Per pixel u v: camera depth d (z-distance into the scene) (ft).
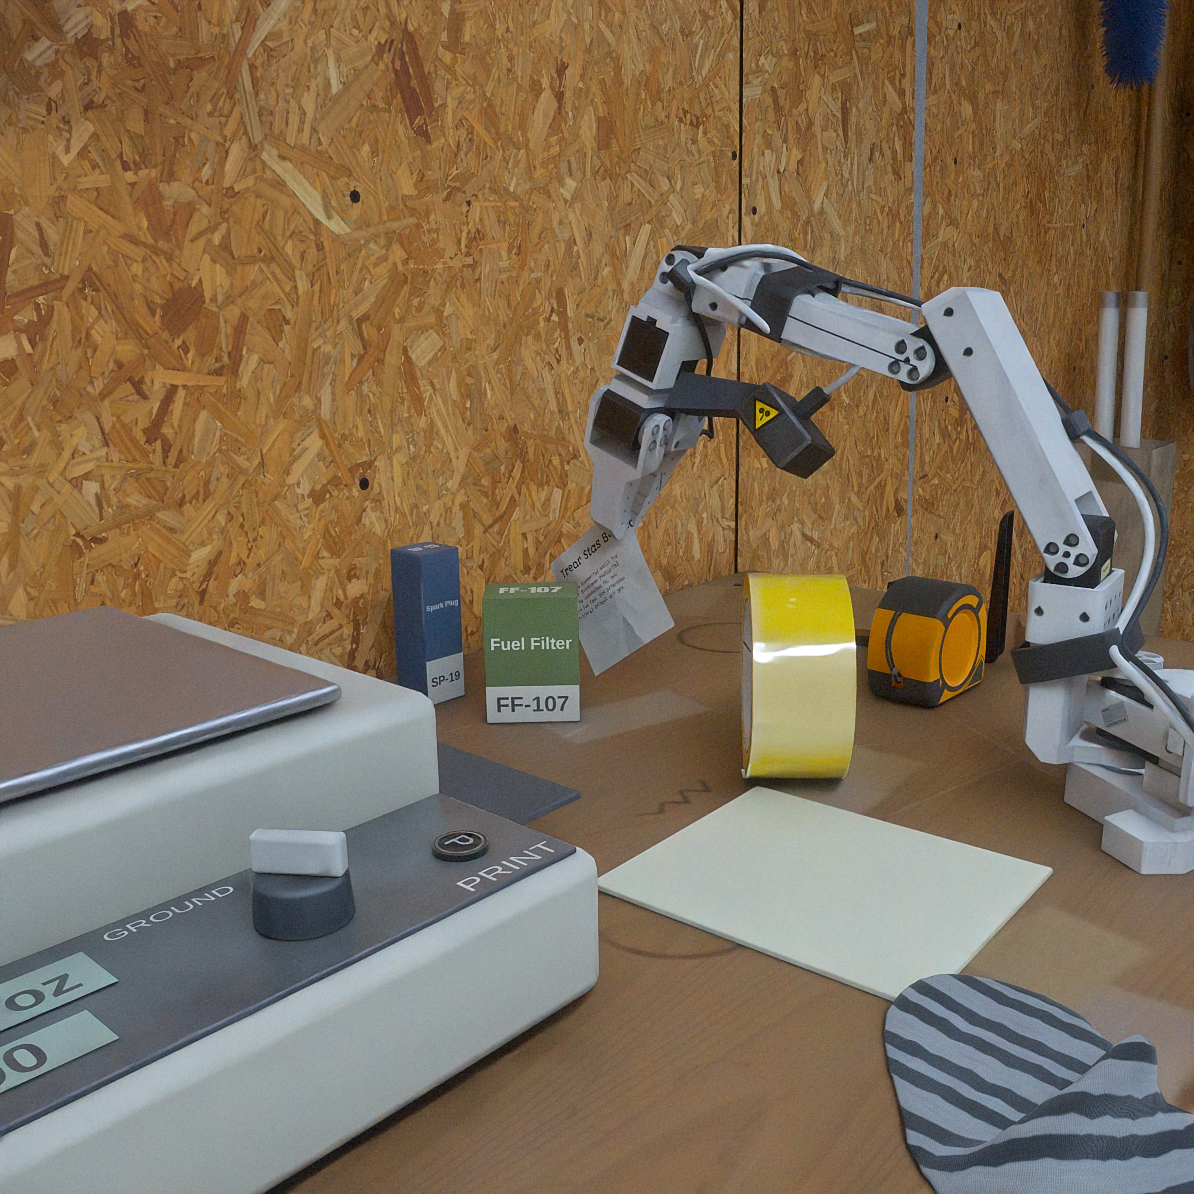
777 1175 1.077
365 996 1.058
